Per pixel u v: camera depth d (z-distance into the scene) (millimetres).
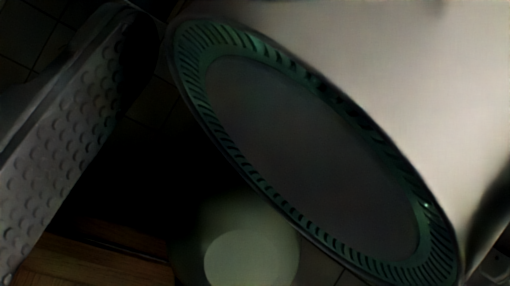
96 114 119
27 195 104
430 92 85
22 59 904
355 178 108
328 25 87
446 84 86
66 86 106
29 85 106
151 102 1105
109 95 120
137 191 1166
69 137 112
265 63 104
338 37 86
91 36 114
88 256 786
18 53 895
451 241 96
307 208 152
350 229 136
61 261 759
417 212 102
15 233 103
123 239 841
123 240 841
